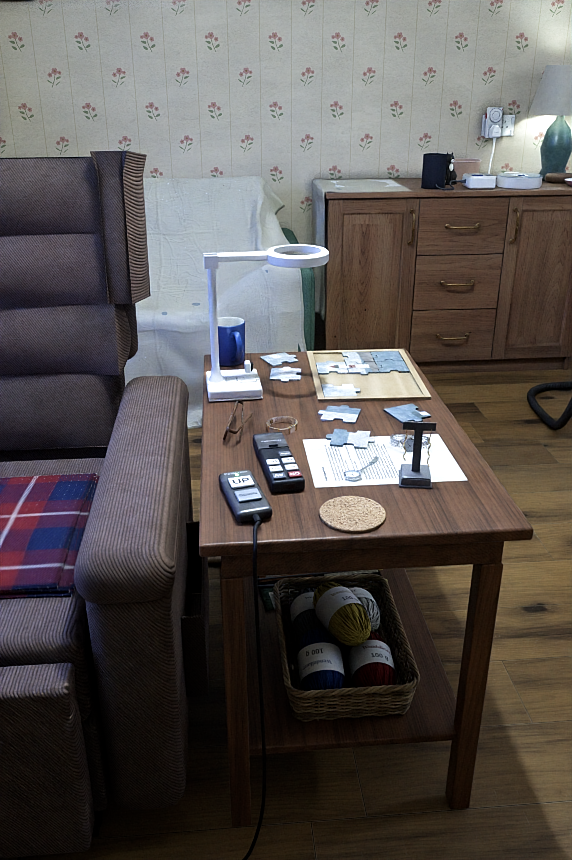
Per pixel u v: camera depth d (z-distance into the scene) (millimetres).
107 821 1372
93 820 1210
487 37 3239
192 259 3037
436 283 3219
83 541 1118
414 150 3408
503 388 3266
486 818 1375
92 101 3211
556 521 2291
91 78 3174
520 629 1844
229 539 1086
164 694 1160
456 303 3264
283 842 1333
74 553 1296
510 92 3340
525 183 3096
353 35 3191
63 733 1073
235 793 1324
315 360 1760
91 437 1680
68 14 3069
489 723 1577
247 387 1546
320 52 3208
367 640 1412
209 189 3118
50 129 3242
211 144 3323
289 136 3337
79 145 3278
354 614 1390
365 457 1317
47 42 3104
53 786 1116
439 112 3349
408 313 3265
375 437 1390
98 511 1173
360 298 3219
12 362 1608
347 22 3169
